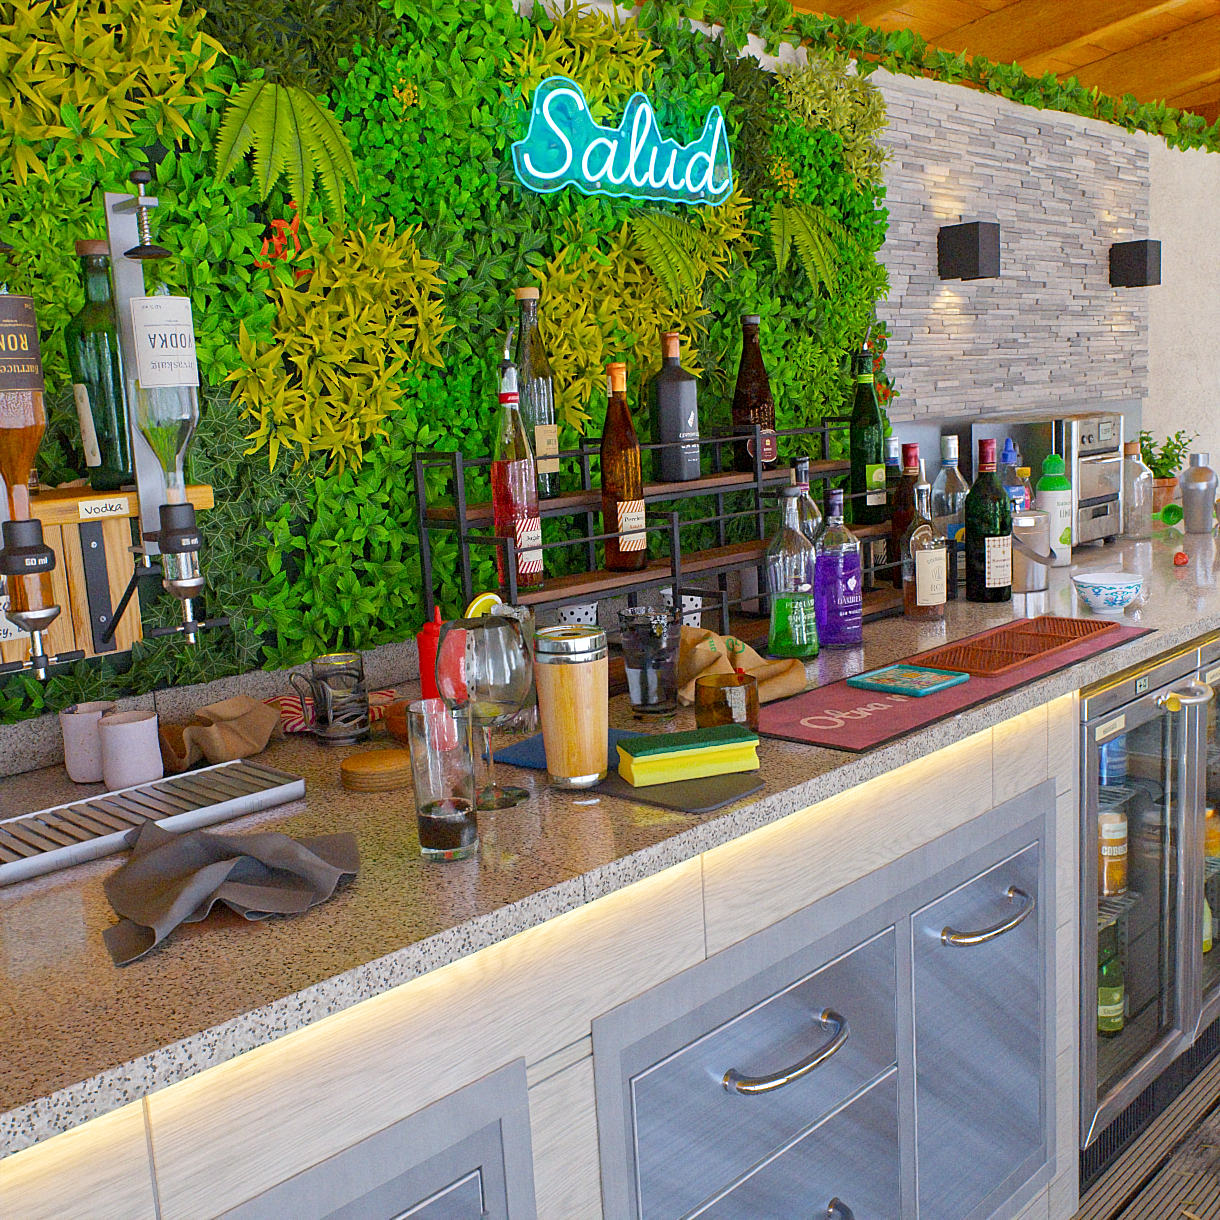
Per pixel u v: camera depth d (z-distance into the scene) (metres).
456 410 2.136
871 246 2.837
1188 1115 2.379
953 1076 1.786
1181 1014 2.370
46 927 1.146
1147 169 3.910
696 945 1.372
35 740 1.675
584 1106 1.268
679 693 1.789
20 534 1.309
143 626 1.780
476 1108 1.161
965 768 1.752
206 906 1.152
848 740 1.587
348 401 1.957
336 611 1.941
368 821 1.391
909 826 1.661
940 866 1.714
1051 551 2.667
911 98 2.982
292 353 1.869
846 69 2.759
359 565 1.996
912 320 3.057
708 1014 1.393
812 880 1.516
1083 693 2.014
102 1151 0.917
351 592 1.947
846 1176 1.611
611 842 1.281
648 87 2.333
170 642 1.786
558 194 2.222
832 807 1.534
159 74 1.731
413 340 2.065
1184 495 3.359
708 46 2.468
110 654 1.752
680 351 2.443
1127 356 3.909
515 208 2.159
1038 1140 1.992
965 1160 1.829
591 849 1.265
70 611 1.701
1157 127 4.021
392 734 1.723
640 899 1.303
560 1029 1.236
